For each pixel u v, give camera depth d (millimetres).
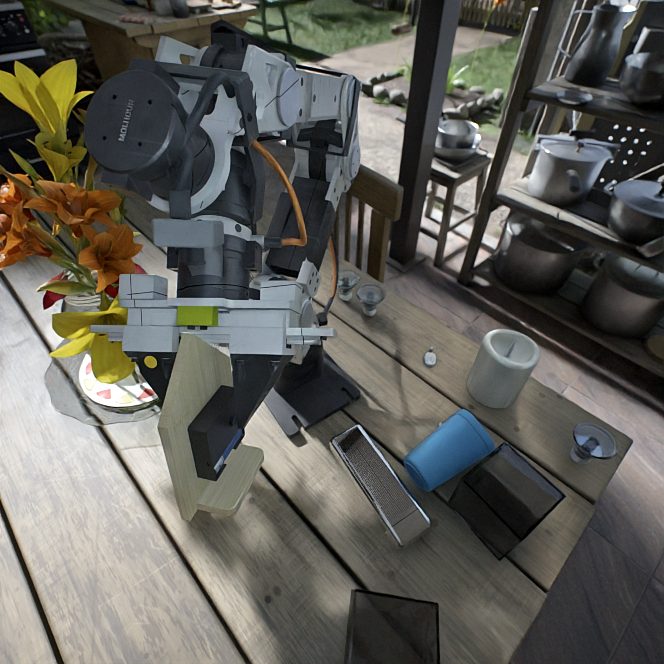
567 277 1717
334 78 421
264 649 408
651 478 1315
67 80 493
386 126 3307
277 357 305
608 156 1441
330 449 545
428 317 725
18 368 646
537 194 1577
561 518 492
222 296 309
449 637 414
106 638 413
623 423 1450
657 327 1617
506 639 413
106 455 546
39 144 463
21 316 726
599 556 1162
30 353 667
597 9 1257
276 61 302
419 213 1891
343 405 592
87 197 416
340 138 515
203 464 318
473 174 1875
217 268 301
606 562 1152
